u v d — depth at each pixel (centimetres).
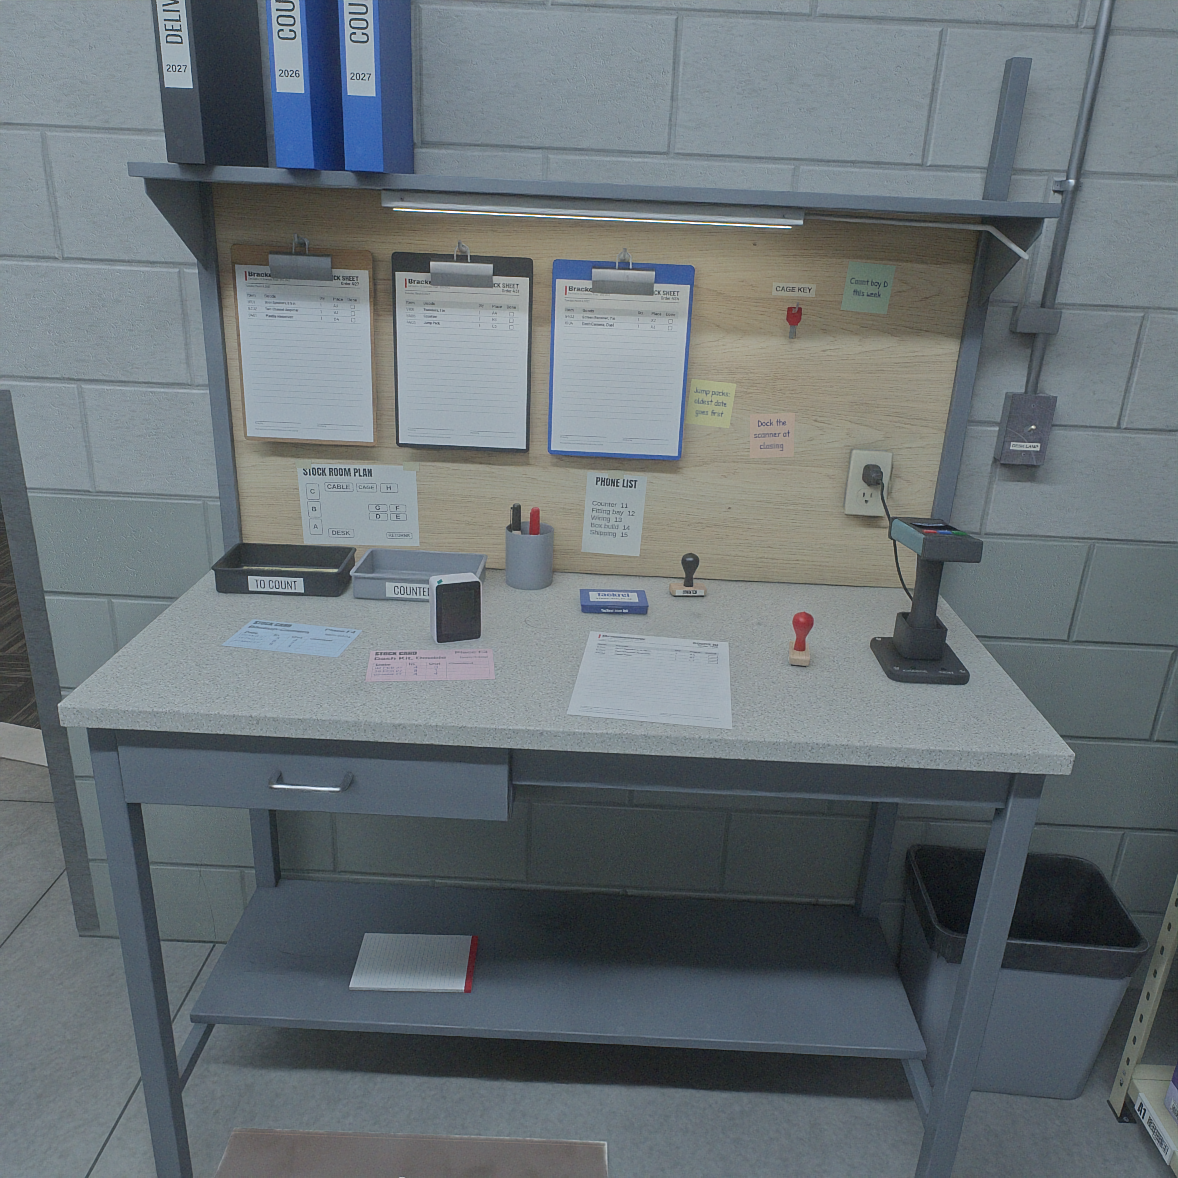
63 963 209.2
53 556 185.1
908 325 162.9
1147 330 166.2
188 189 152.5
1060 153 156.9
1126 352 167.5
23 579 186.8
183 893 211.9
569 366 163.8
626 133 157.3
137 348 171.1
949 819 201.0
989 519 178.4
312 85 130.7
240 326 162.6
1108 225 160.5
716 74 154.0
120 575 186.2
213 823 205.4
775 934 194.4
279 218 159.2
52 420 175.9
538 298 162.7
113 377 173.0
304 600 162.2
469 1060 190.0
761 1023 172.7
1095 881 192.5
